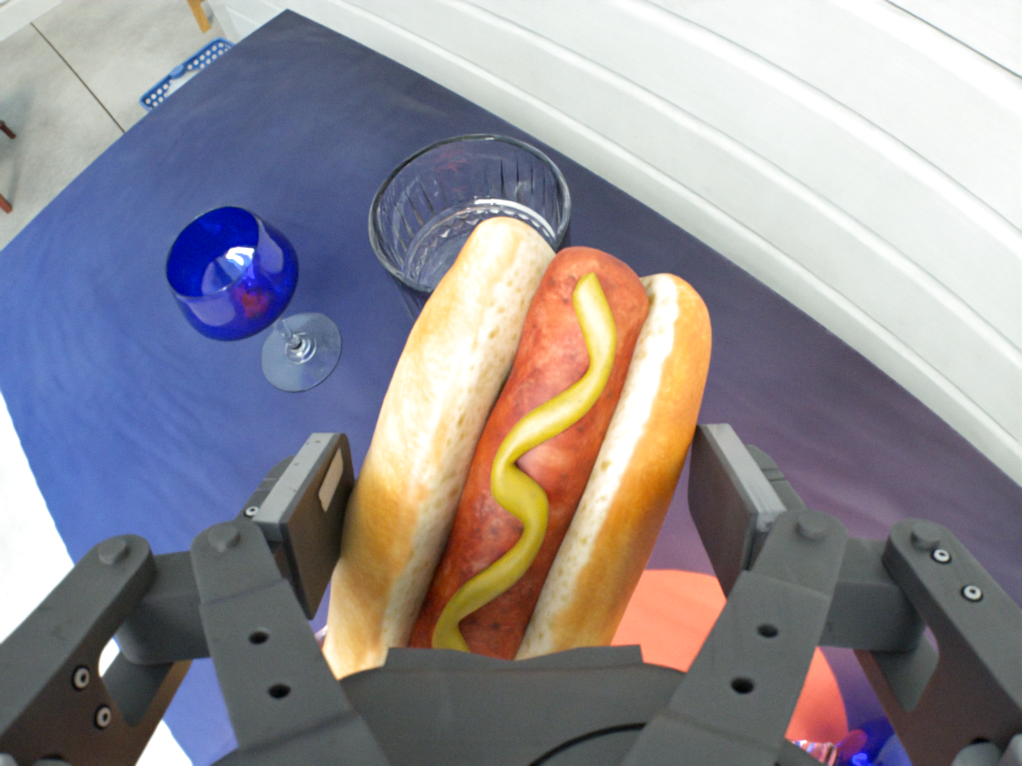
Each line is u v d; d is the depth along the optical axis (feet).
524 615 0.374
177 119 2.059
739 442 0.381
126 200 1.905
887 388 1.407
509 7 2.250
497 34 2.467
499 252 0.368
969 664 0.188
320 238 1.732
